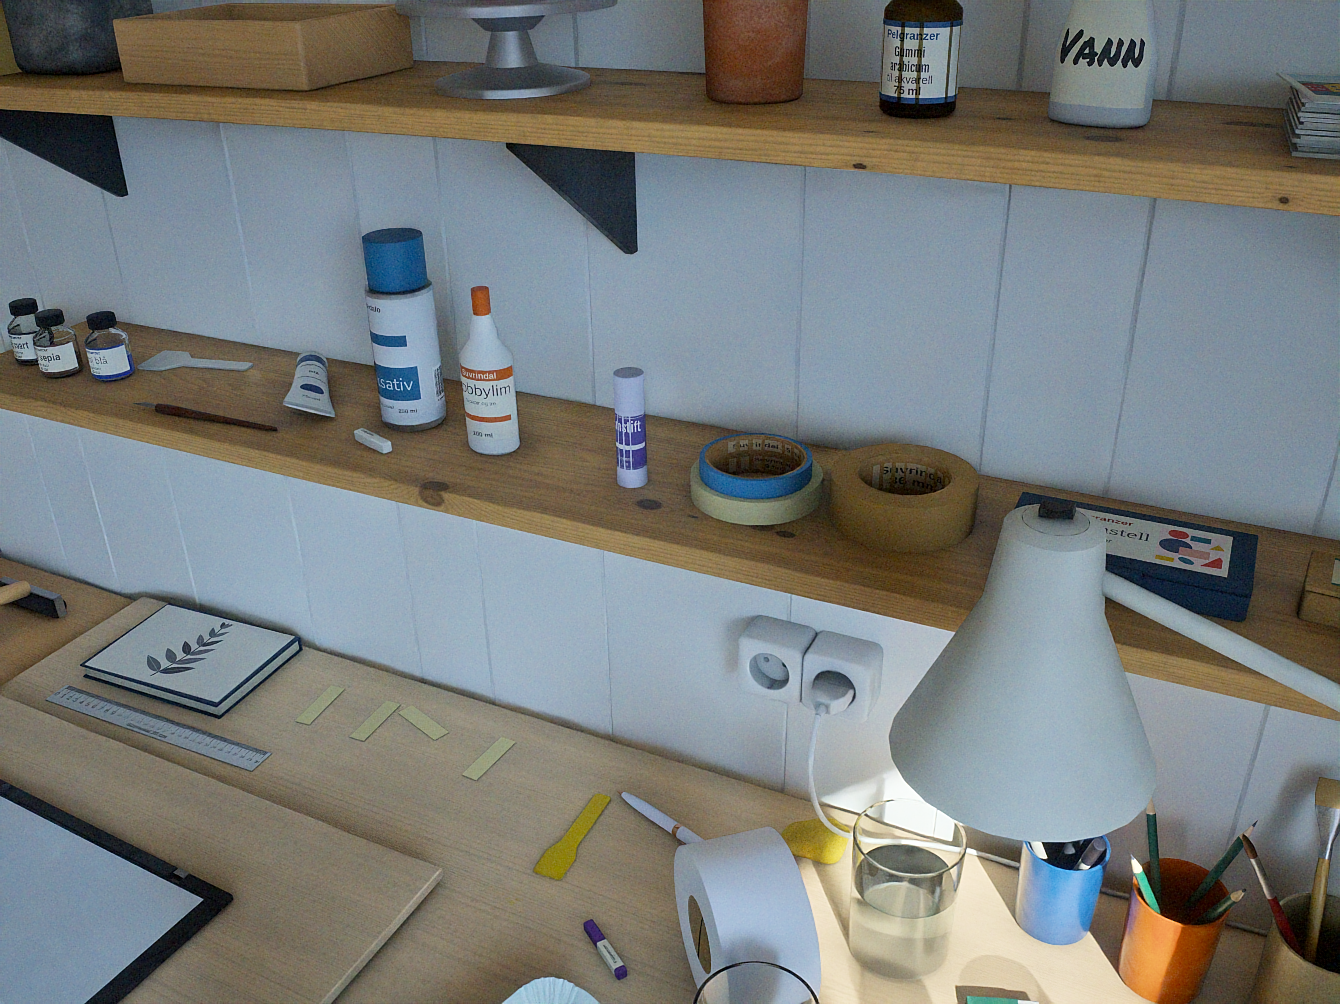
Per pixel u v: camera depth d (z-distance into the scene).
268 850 1.117
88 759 1.238
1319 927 0.912
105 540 1.578
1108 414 0.906
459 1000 0.983
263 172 1.177
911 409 0.978
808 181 0.932
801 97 0.815
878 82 0.869
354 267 1.177
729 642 1.172
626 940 1.037
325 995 0.968
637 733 1.284
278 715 1.328
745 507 0.898
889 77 0.734
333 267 1.190
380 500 1.305
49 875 1.078
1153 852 0.963
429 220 1.112
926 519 0.850
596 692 1.284
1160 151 0.643
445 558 1.299
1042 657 0.569
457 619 1.333
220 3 1.110
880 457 0.923
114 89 0.941
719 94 0.798
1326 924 0.930
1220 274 0.827
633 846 1.138
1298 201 0.601
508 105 0.810
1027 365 0.918
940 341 0.941
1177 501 0.911
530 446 1.036
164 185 1.245
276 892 1.069
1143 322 0.865
